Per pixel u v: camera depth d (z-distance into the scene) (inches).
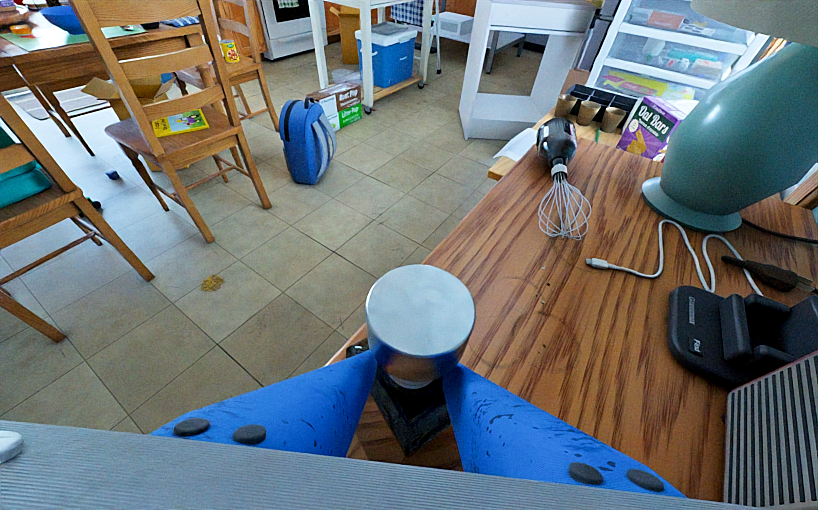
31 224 39.44
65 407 39.93
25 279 52.36
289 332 48.74
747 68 14.44
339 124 93.41
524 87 127.86
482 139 95.39
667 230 17.23
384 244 62.84
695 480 9.35
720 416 10.66
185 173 74.85
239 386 42.90
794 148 13.40
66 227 60.82
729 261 15.48
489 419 2.81
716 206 16.36
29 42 43.18
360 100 95.52
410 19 110.02
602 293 13.96
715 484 9.31
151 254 57.56
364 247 61.96
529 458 2.05
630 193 19.46
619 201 18.81
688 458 9.74
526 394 10.77
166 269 55.47
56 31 47.06
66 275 53.38
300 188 73.58
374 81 106.05
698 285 14.63
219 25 78.28
